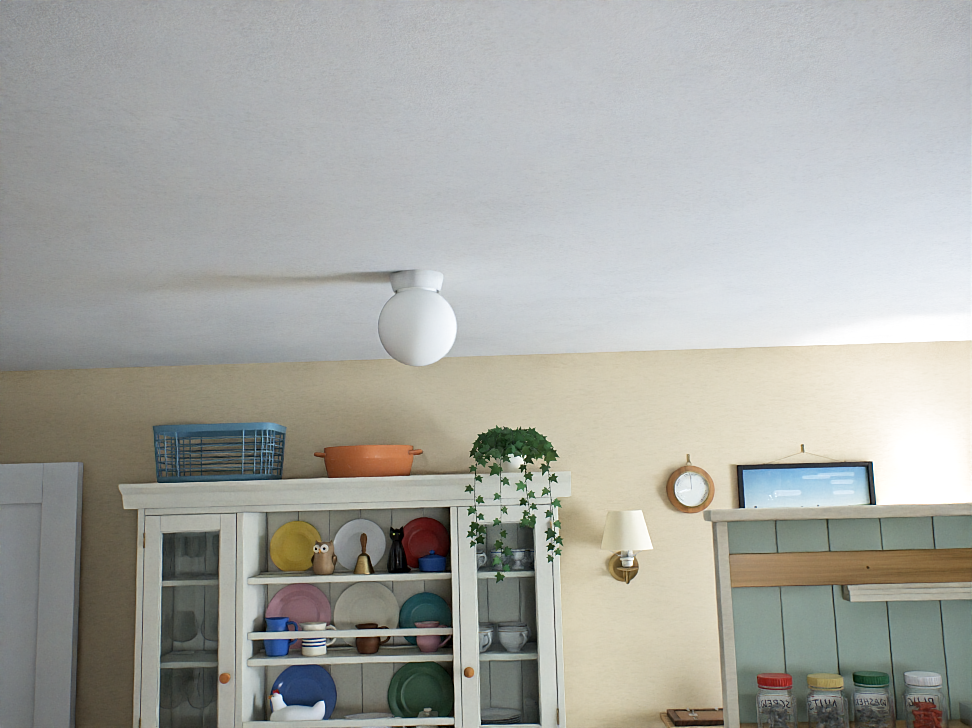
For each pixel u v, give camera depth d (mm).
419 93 1158
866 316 2688
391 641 3059
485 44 1040
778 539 1833
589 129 1285
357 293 2223
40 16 959
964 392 3138
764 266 2073
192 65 1071
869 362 3161
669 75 1129
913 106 1241
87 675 3103
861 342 3143
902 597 1771
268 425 2913
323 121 1234
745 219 1720
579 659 3062
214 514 2875
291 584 3083
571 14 982
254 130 1257
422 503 2860
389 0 945
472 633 2805
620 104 1207
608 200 1589
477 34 1018
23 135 1254
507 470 2926
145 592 2850
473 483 2838
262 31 999
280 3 945
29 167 1369
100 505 3176
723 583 1791
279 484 2838
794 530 1834
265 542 3109
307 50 1043
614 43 1046
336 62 1073
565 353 3196
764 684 1694
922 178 1525
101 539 3161
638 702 3038
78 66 1066
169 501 2872
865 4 980
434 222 1685
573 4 962
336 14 969
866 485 3101
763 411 3150
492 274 2076
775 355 3174
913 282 2272
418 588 3079
